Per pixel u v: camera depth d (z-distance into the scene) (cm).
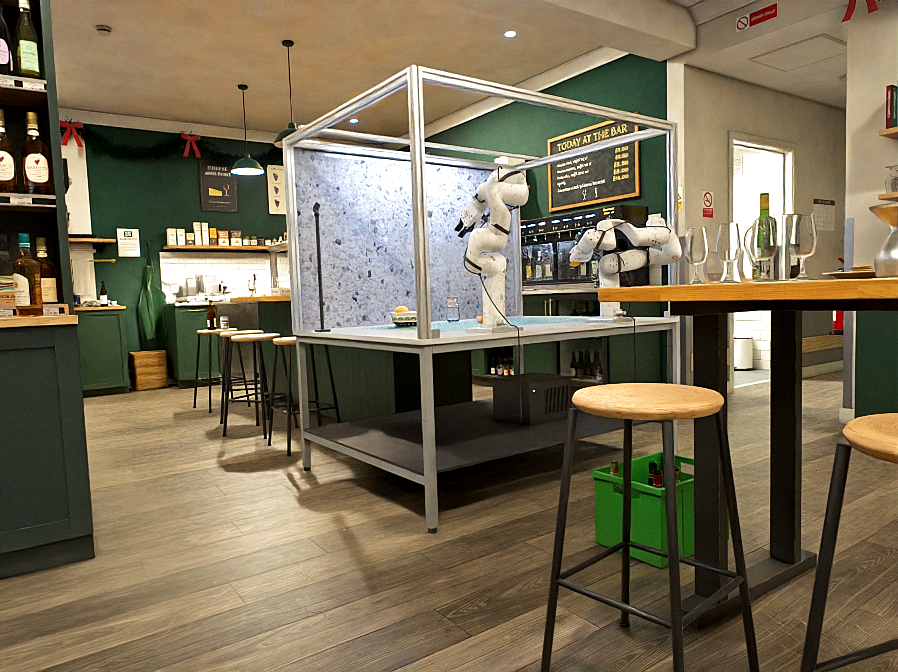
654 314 508.9
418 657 160.9
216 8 439.4
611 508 221.4
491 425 328.2
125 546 241.8
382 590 198.2
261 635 174.1
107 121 674.7
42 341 216.3
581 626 172.9
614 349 483.7
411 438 305.0
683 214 491.4
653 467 221.8
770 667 151.5
